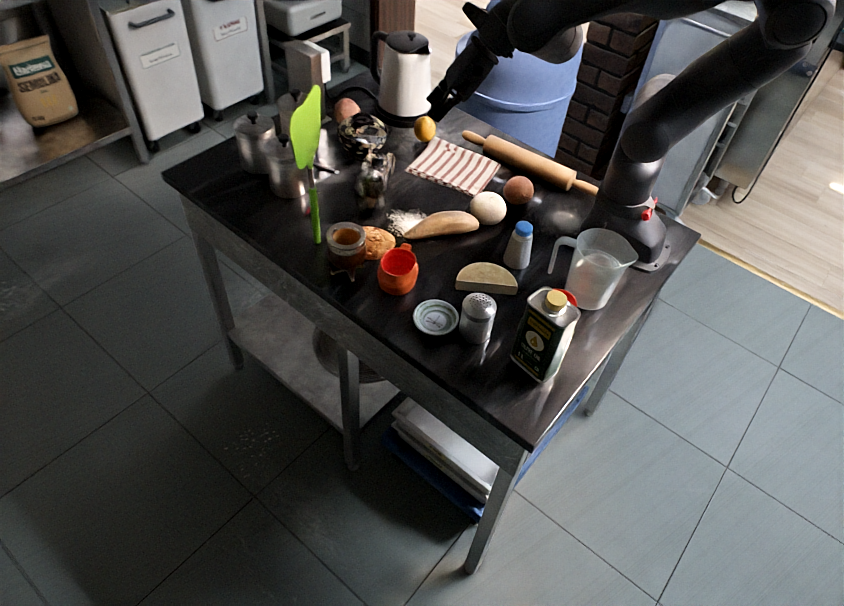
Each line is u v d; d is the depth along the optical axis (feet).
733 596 5.919
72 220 8.600
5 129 8.679
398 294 4.332
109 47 8.111
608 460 6.783
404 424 5.823
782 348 8.073
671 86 3.831
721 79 3.640
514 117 7.060
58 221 8.564
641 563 6.062
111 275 7.990
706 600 5.874
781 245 9.466
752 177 9.471
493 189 5.244
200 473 6.316
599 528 6.263
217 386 7.013
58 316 7.486
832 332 8.334
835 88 13.045
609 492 6.532
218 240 5.232
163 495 6.134
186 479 6.262
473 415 4.040
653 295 4.561
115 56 8.239
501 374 3.972
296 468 6.432
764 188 10.427
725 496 6.608
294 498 6.218
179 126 9.618
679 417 7.229
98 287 7.836
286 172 4.750
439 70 12.213
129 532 5.871
